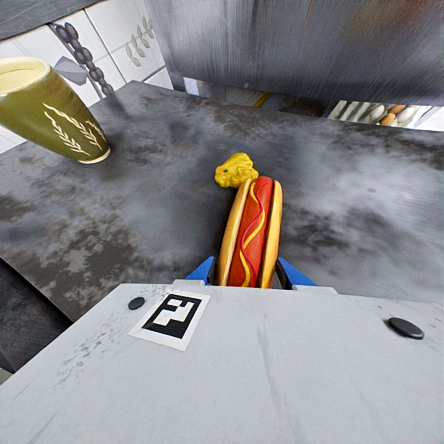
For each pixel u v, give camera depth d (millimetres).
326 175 179
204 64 284
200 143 230
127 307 66
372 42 188
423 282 125
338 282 129
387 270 130
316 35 201
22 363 126
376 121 735
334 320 54
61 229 183
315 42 205
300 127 221
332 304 60
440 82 191
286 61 229
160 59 383
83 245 170
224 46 250
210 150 221
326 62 213
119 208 189
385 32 180
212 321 56
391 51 187
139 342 52
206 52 268
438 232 140
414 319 55
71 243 173
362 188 166
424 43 177
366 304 60
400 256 134
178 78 329
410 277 127
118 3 298
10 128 169
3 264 171
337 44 199
